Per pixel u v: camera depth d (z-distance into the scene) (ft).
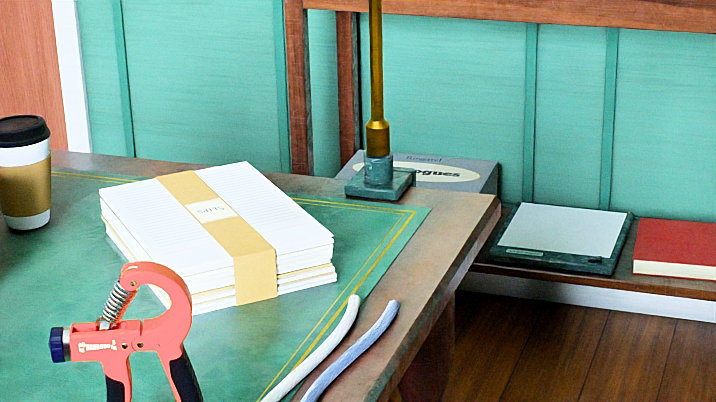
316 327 3.689
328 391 3.371
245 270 3.797
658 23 7.296
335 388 3.384
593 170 8.901
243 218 4.035
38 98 10.569
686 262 7.926
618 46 8.531
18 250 4.230
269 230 3.945
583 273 8.051
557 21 7.483
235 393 3.369
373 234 4.271
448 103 9.074
